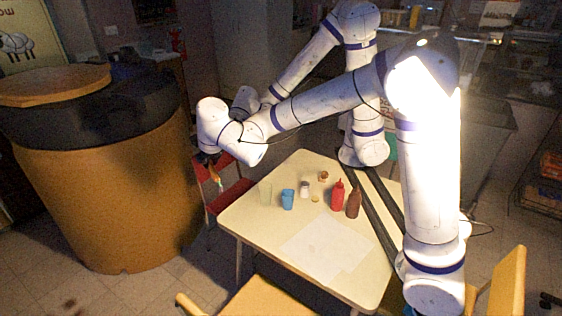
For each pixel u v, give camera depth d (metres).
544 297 1.791
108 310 1.761
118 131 1.446
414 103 0.570
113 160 1.499
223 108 0.914
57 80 1.431
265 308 1.304
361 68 0.783
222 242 2.199
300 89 4.866
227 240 2.216
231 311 1.290
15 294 1.835
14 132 1.347
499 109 2.323
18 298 1.814
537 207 2.324
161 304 1.797
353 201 1.335
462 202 2.342
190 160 1.995
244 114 1.257
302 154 1.863
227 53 3.975
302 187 1.479
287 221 1.381
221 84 4.333
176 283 1.915
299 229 1.341
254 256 1.827
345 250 1.246
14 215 2.225
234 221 1.375
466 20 4.202
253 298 1.342
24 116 1.279
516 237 2.291
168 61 2.974
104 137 1.422
